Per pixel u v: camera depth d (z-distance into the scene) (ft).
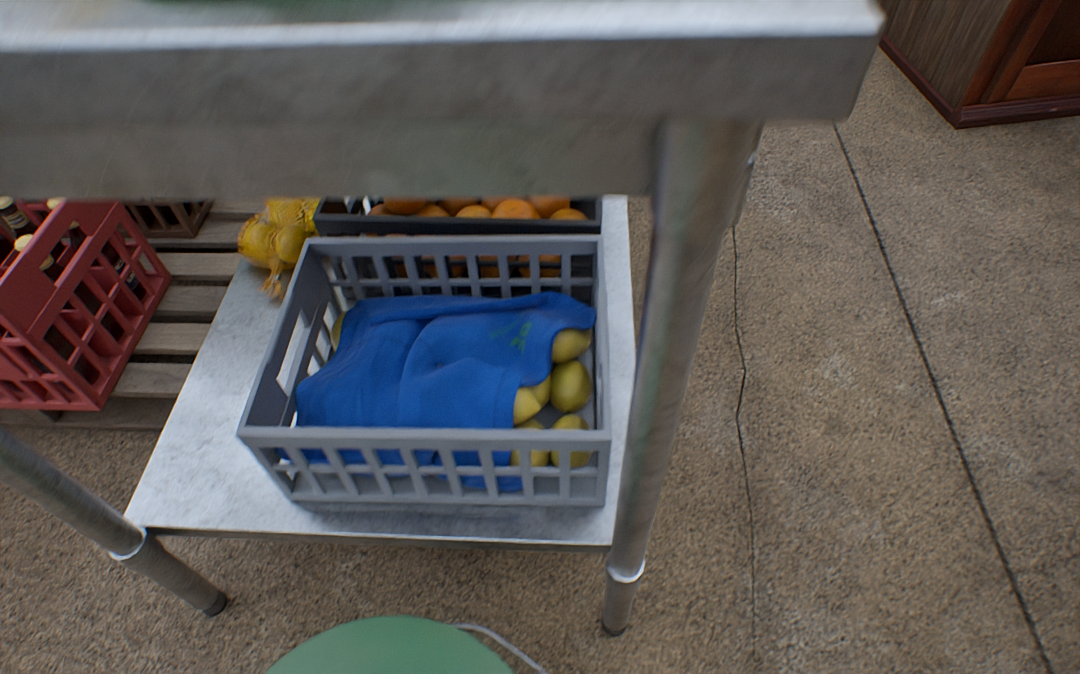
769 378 3.947
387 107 0.828
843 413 3.772
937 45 5.461
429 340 2.699
